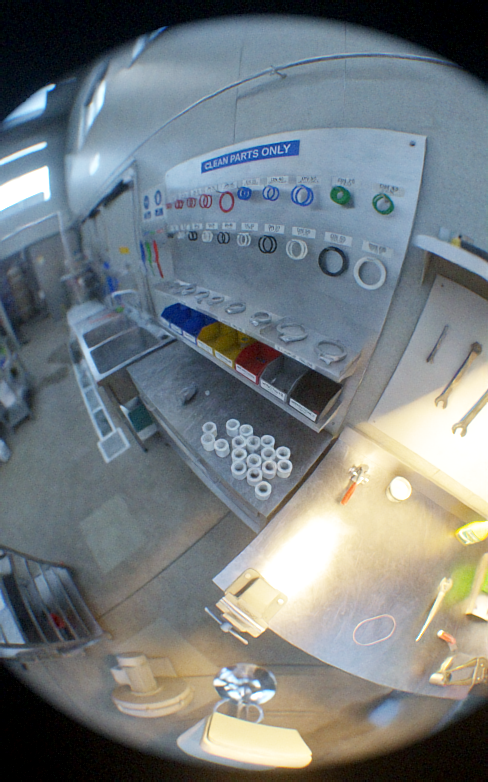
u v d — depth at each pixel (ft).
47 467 4.766
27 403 6.487
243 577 1.730
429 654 0.797
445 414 1.788
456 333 1.383
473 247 0.749
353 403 2.661
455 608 1.160
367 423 2.659
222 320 2.561
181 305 4.058
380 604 1.469
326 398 2.689
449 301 1.301
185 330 3.537
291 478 2.627
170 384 3.696
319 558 1.928
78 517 4.015
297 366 2.832
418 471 2.336
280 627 1.373
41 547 2.979
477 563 1.511
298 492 2.497
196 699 1.283
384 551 1.926
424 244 0.806
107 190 3.945
